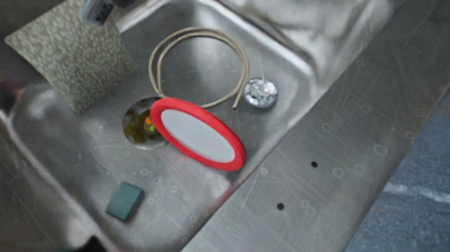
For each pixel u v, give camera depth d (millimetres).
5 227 188
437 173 173
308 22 359
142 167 337
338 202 161
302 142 177
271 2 379
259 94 368
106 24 306
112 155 343
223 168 317
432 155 179
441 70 204
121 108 372
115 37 328
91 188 323
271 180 166
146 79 394
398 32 222
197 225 303
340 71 326
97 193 321
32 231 211
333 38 343
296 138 178
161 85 391
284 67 408
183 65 407
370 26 274
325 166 171
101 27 303
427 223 160
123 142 351
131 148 348
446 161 177
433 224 159
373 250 152
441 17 231
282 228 154
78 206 308
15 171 277
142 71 400
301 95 387
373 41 217
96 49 314
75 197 314
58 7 259
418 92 196
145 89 387
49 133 353
